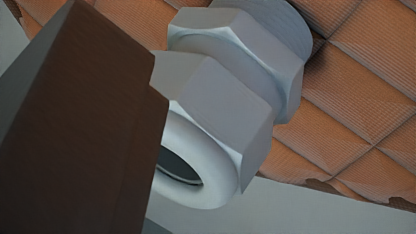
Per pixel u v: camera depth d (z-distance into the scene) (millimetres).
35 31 266
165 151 196
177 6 219
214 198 184
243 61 186
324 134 228
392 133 213
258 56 186
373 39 191
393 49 190
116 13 235
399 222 258
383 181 231
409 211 238
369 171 230
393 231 263
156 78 184
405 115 205
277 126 236
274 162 251
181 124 176
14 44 303
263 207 294
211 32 187
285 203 285
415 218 252
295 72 188
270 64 187
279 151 245
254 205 297
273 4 194
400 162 220
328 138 228
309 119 226
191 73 180
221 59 185
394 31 186
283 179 257
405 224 257
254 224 306
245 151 180
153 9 225
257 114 183
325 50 202
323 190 253
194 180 191
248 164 186
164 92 180
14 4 264
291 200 281
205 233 332
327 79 210
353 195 243
